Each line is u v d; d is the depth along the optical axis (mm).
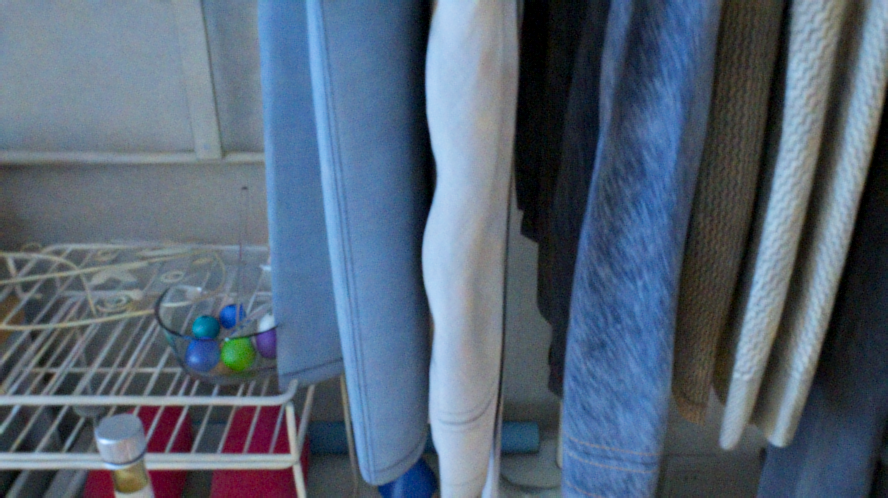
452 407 409
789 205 361
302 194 540
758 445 1114
